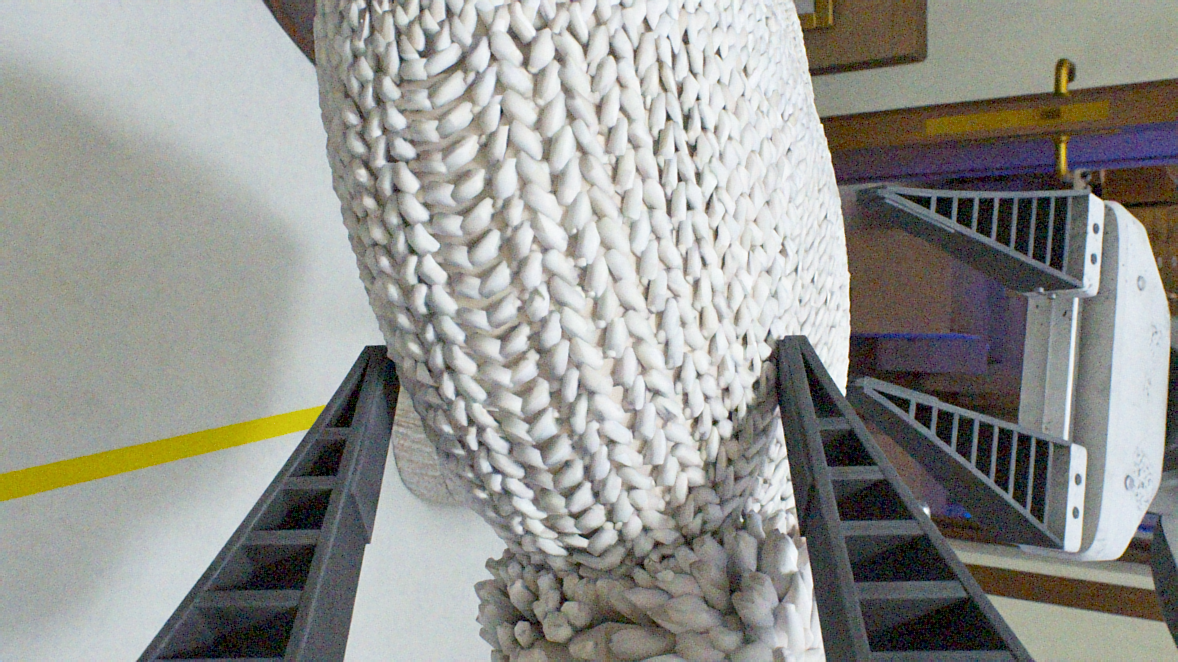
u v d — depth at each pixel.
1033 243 0.361
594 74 0.158
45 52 0.484
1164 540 0.482
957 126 1.344
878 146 1.407
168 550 0.545
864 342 3.873
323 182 0.634
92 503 0.508
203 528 0.564
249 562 0.156
